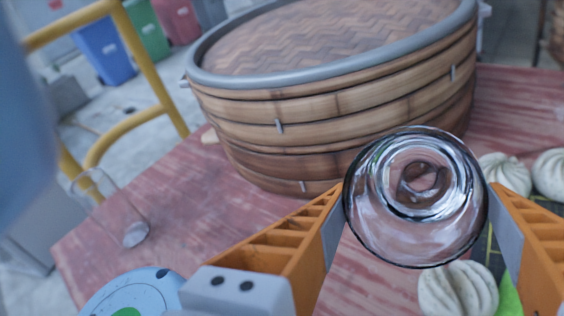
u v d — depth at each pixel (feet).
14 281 4.971
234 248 0.340
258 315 0.247
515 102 1.728
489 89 1.897
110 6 4.688
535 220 0.320
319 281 0.357
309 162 1.371
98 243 1.782
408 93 1.177
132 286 0.566
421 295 0.975
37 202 4.850
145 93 10.862
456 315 0.883
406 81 1.132
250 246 0.342
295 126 1.254
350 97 1.136
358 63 1.067
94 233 1.868
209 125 2.564
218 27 2.108
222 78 1.282
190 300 0.277
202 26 16.155
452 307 0.882
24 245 4.531
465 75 1.311
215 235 1.583
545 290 0.221
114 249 1.704
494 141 1.543
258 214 1.615
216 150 2.226
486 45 6.866
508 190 0.390
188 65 1.577
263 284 0.269
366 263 1.236
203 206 1.786
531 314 0.247
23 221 4.570
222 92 1.302
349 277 1.210
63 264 1.716
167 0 13.234
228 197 1.787
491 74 2.021
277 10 2.096
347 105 1.157
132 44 5.134
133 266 1.564
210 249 1.519
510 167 1.181
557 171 1.109
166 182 2.085
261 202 1.679
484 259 1.088
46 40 4.328
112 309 0.534
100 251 1.721
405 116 1.229
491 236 1.148
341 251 1.311
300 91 1.135
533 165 1.257
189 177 2.055
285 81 1.132
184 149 2.367
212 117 1.560
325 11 1.624
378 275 1.182
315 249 0.347
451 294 0.906
